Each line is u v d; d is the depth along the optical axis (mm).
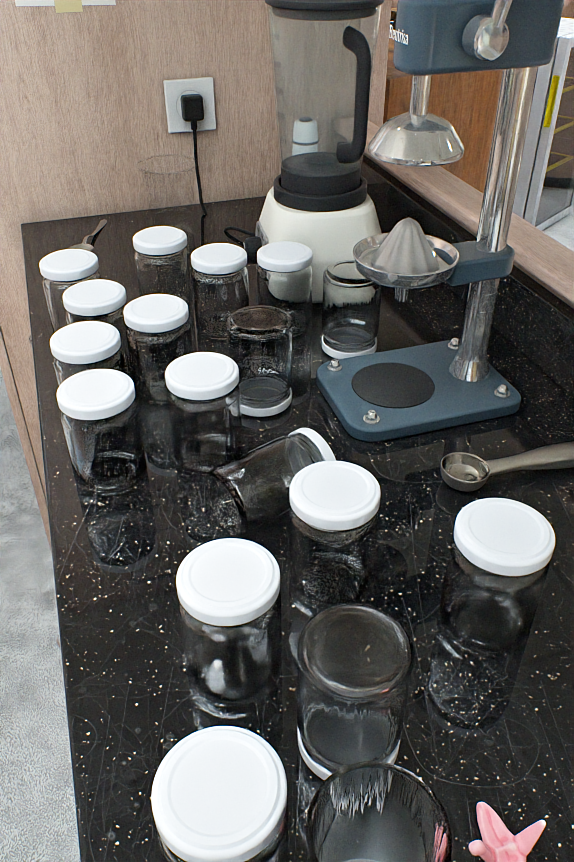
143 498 722
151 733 524
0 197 1266
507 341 962
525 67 659
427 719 532
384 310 1032
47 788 1411
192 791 382
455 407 812
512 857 448
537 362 908
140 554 662
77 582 636
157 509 709
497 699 544
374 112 1377
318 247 991
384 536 679
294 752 512
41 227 1282
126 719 533
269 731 525
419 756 509
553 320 862
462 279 762
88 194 1308
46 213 1304
